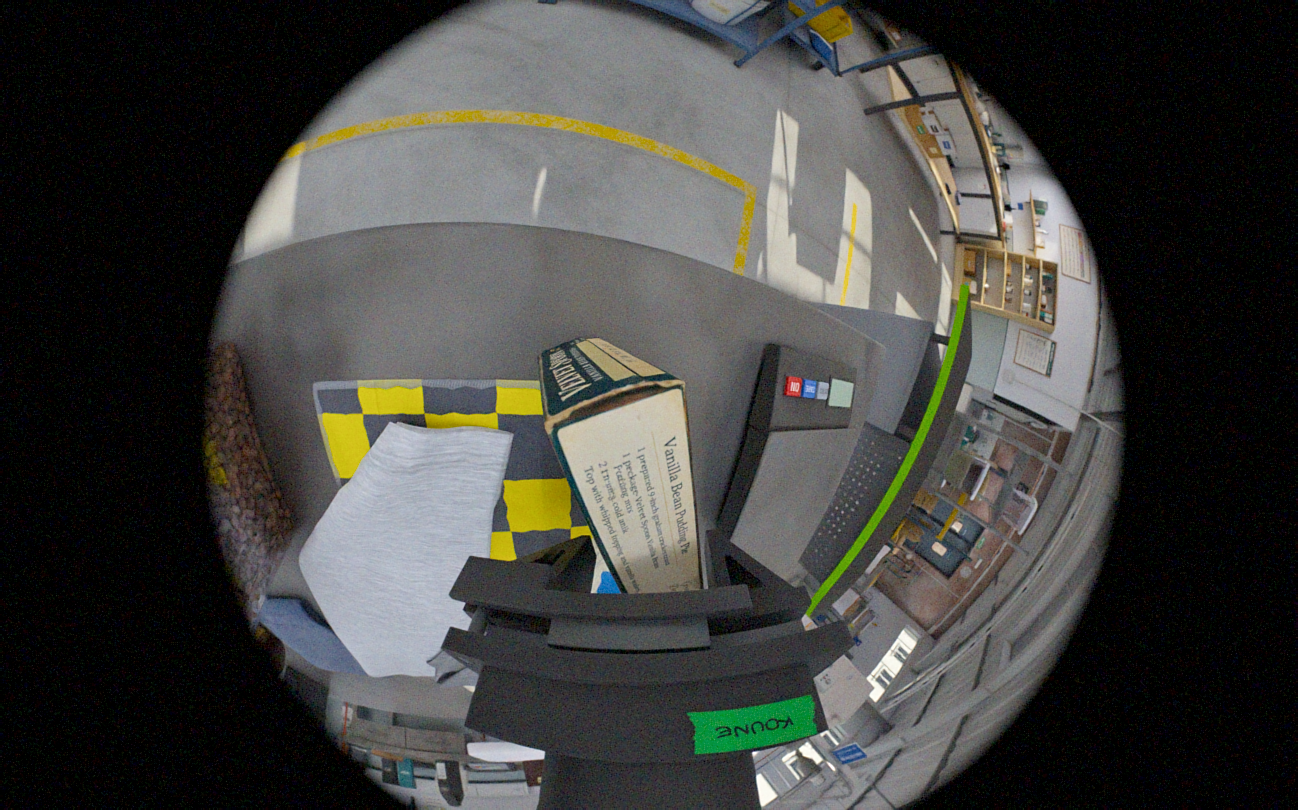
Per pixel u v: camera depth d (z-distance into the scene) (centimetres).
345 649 10.6
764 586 8.5
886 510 59.6
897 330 70.5
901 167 126.7
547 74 44.8
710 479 21.3
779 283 122.7
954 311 275.0
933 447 68.7
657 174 81.0
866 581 283.2
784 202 105.2
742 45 46.7
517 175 63.0
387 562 11.1
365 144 27.4
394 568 11.4
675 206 89.4
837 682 190.7
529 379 13.1
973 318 245.7
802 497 22.6
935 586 500.5
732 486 21.3
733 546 10.6
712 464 20.8
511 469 14.3
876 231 139.3
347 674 11.6
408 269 8.3
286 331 5.2
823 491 24.3
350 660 11.0
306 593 8.3
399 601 11.3
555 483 15.8
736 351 17.7
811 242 120.8
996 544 355.1
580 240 11.4
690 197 89.7
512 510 15.3
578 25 32.7
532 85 45.7
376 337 8.6
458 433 11.2
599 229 83.2
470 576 6.4
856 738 244.9
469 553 14.2
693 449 19.4
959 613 396.4
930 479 143.6
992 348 223.0
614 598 6.2
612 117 63.8
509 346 12.1
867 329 80.7
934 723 117.1
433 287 9.3
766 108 78.2
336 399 8.2
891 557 667.7
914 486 72.7
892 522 75.1
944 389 51.8
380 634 10.2
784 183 100.7
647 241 91.7
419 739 46.5
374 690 14.4
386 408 9.9
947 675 218.6
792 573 292.2
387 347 9.1
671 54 52.6
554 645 5.1
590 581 10.6
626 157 73.9
